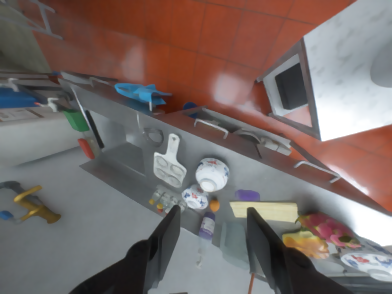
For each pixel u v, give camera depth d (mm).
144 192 570
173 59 957
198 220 528
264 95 861
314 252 320
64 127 564
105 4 910
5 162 426
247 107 952
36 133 478
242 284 382
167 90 1134
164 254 60
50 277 281
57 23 1176
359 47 222
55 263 303
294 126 492
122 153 635
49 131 515
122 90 408
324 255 323
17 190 391
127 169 585
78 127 465
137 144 724
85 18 1035
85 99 398
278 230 394
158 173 472
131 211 484
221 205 438
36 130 475
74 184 505
